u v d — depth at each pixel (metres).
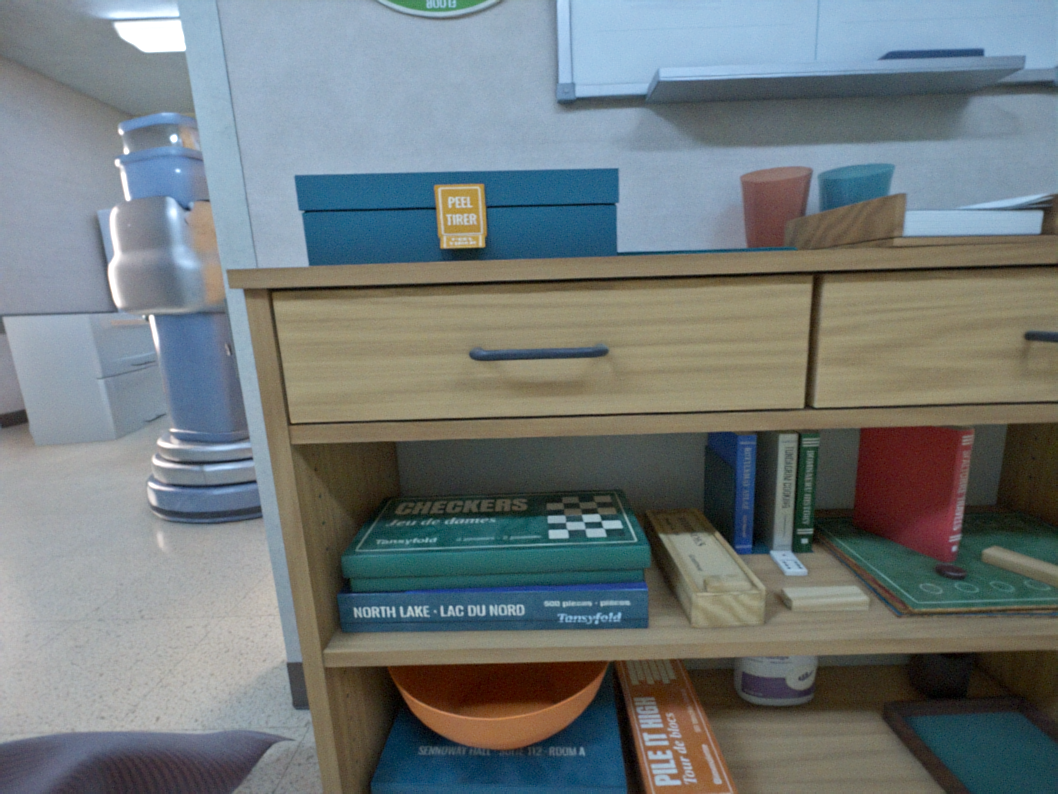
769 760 0.665
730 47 0.650
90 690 0.922
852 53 0.651
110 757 0.541
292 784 0.728
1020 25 0.643
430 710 0.527
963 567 0.572
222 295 1.535
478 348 0.417
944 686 0.741
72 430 2.690
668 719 0.657
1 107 3.184
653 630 0.505
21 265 3.264
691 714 0.664
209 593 1.225
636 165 0.692
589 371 0.431
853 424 0.440
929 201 0.699
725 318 0.421
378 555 0.497
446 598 0.505
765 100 0.675
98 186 3.865
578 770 0.572
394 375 0.432
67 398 2.657
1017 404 0.438
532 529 0.541
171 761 0.575
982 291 0.416
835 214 0.454
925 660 0.751
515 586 0.510
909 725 0.705
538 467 0.764
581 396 0.435
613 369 0.430
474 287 0.417
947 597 0.517
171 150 1.472
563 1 0.638
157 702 0.888
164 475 1.639
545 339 0.426
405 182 0.443
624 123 0.681
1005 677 0.768
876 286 0.416
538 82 0.671
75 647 1.042
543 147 0.688
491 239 0.455
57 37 3.008
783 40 0.648
